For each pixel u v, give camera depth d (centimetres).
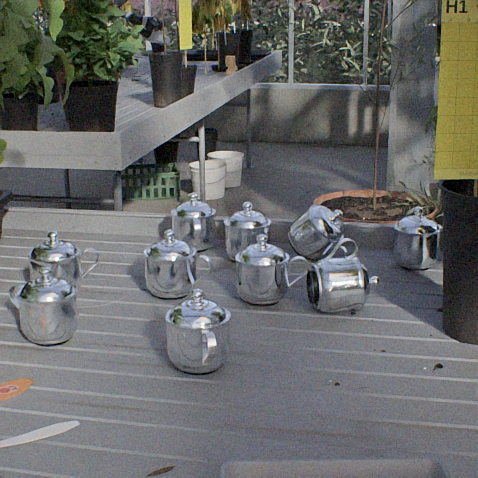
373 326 129.1
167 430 99.5
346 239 131.7
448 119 112.1
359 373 114.4
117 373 114.7
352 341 123.8
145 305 138.5
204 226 162.1
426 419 101.2
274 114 678.3
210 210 163.5
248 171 581.8
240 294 137.7
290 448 95.4
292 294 142.8
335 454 94.0
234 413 103.4
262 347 122.2
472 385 109.6
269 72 559.8
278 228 170.3
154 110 351.8
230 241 156.2
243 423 101.0
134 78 474.8
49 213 179.8
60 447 95.7
